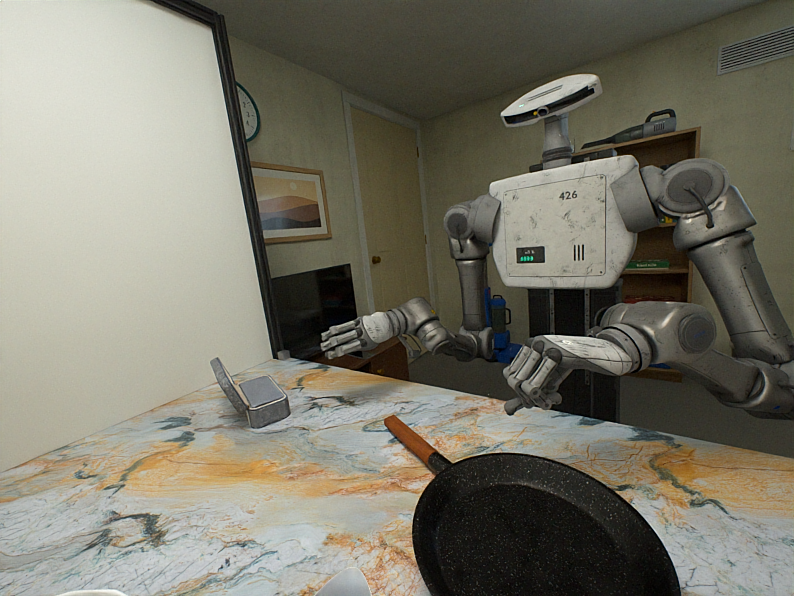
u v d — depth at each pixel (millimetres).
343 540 405
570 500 416
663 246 2161
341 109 2104
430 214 3080
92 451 668
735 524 369
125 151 778
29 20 651
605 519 379
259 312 1069
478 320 992
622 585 317
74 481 579
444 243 3085
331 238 2050
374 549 388
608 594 310
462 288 990
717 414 1710
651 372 2128
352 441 603
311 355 1671
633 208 649
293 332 1577
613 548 352
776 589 304
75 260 711
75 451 676
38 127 663
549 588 321
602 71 2166
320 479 514
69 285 704
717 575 321
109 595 277
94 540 447
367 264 2323
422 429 615
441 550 372
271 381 807
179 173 872
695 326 401
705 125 1948
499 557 357
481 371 2535
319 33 1570
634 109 2115
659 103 2042
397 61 1902
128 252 786
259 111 1637
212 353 950
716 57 1867
